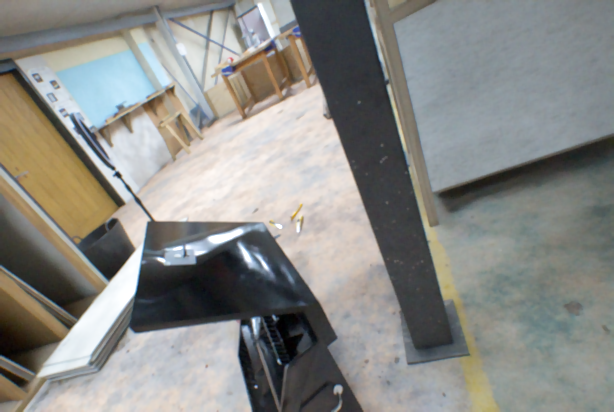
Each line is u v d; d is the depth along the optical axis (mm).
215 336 1540
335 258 1582
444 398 899
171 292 684
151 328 585
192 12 7367
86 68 4617
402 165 695
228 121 6202
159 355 1621
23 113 3770
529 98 1118
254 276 808
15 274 2488
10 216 2155
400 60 1099
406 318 952
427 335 982
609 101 1093
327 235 1765
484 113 1162
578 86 1080
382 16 1037
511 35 1025
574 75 1064
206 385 1329
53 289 2533
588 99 1097
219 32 9142
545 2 971
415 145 1252
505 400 832
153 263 782
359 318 1240
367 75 606
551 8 977
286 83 5861
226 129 5640
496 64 1074
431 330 968
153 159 5408
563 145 1189
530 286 1033
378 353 1093
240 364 1259
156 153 5511
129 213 4152
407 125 1215
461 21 1021
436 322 946
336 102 640
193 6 7484
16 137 3636
